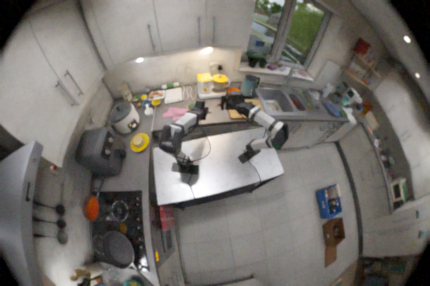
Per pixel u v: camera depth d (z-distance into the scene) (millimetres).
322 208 1504
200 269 1263
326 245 1273
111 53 582
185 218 1565
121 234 657
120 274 531
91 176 841
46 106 246
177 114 1112
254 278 1084
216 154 994
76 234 498
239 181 908
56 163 328
